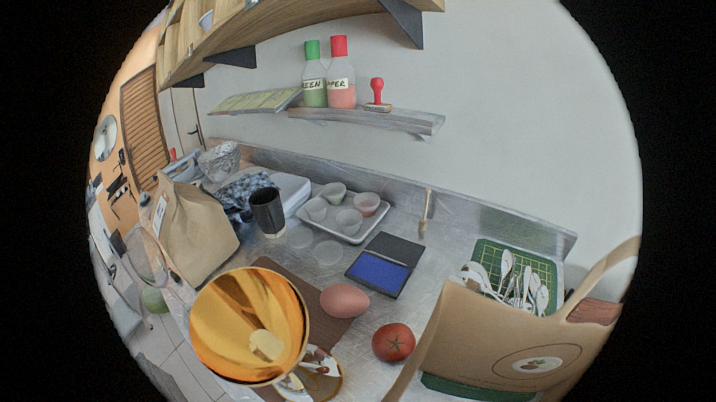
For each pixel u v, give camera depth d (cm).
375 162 57.4
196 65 48.2
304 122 62.6
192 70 54.5
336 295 32.6
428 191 46.1
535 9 16.5
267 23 30.7
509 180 40.8
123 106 113.5
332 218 56.6
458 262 43.8
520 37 23.7
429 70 38.1
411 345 26.7
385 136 51.9
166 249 31.0
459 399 20.8
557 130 29.1
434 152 47.6
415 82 41.1
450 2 26.6
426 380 24.8
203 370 78.0
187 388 58.3
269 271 18.9
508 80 30.6
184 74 53.6
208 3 29.0
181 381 60.8
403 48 37.9
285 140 71.1
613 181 22.4
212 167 70.6
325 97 47.7
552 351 10.4
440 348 18.8
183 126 130.4
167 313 105.2
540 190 37.3
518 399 16.3
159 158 211.7
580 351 7.9
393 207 59.7
